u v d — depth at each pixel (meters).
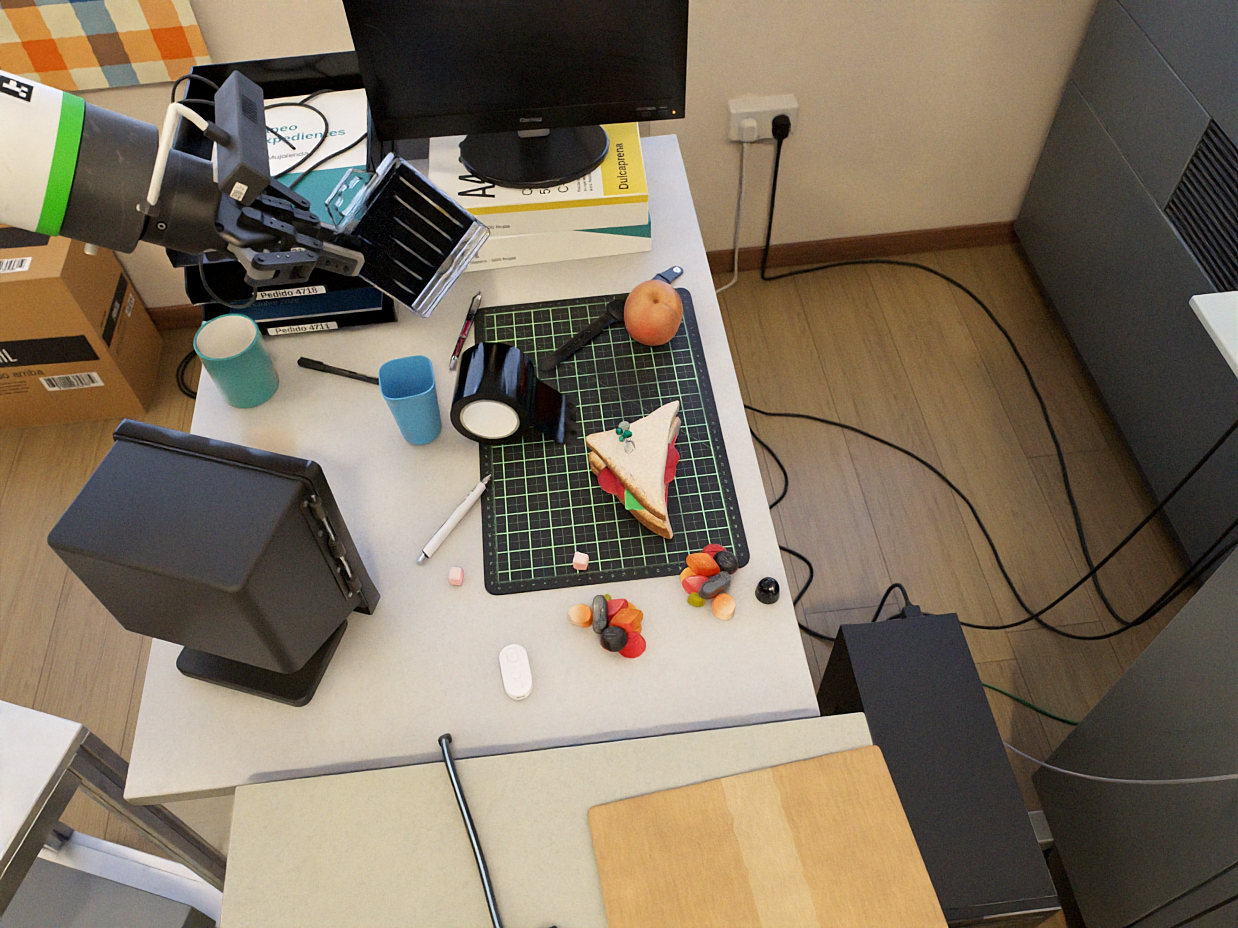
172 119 0.698
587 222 1.344
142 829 1.176
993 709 1.820
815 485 2.132
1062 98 2.167
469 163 1.342
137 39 1.871
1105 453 2.153
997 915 1.243
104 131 0.711
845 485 2.129
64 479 2.221
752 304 2.464
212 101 1.415
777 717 0.989
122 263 2.324
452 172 1.353
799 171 2.318
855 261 2.529
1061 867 1.653
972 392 2.269
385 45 1.197
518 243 1.362
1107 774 1.365
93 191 0.708
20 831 0.937
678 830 0.874
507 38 1.201
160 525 0.845
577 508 1.144
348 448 1.213
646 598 1.074
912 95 2.186
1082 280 2.165
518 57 1.222
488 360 1.157
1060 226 2.233
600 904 0.844
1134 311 1.983
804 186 2.355
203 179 0.759
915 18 2.040
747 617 1.056
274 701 1.020
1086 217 2.122
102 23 1.843
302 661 0.937
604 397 1.242
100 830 1.752
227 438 1.230
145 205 0.720
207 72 1.380
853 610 1.951
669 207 1.459
